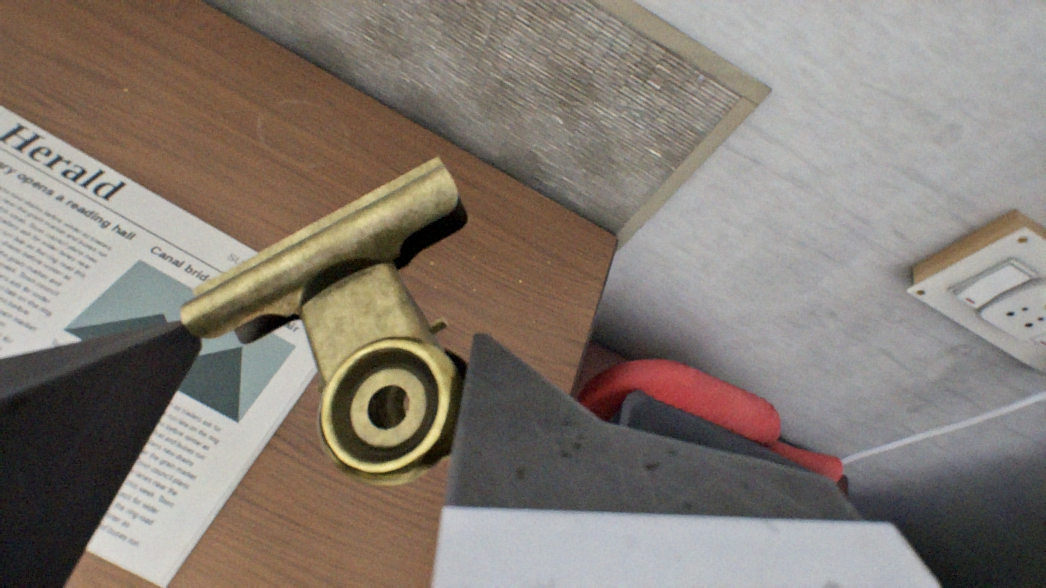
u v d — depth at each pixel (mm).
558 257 504
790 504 53
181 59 451
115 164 390
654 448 61
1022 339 478
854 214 473
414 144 502
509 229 497
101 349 84
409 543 347
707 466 58
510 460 56
